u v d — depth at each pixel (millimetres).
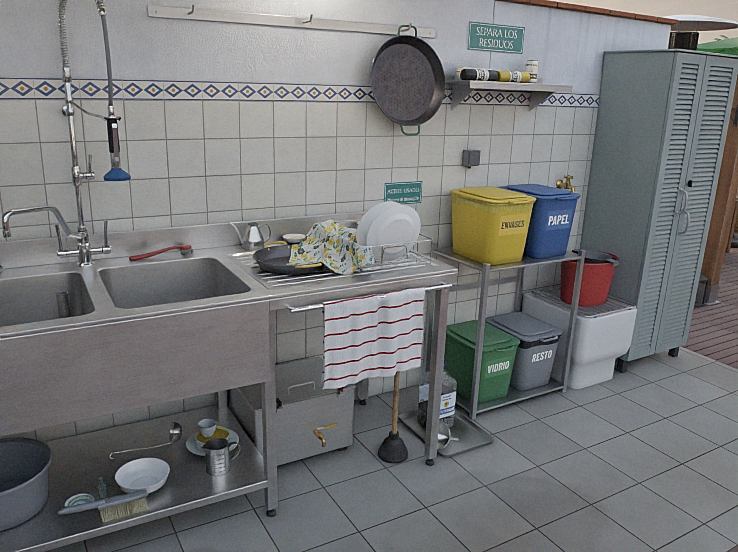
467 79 2827
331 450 2720
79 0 2137
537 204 2980
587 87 3455
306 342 2986
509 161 3308
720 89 3319
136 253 2455
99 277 2171
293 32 2547
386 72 2763
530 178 3417
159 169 2426
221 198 2583
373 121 2837
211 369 2005
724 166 4647
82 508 1985
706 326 4416
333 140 2764
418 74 2844
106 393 1853
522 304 3624
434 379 2556
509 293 3582
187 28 2340
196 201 2534
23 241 2239
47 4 2093
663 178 3273
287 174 2700
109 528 2010
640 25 3531
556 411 3174
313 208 2808
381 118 2853
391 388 3334
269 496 2297
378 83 2751
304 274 2300
